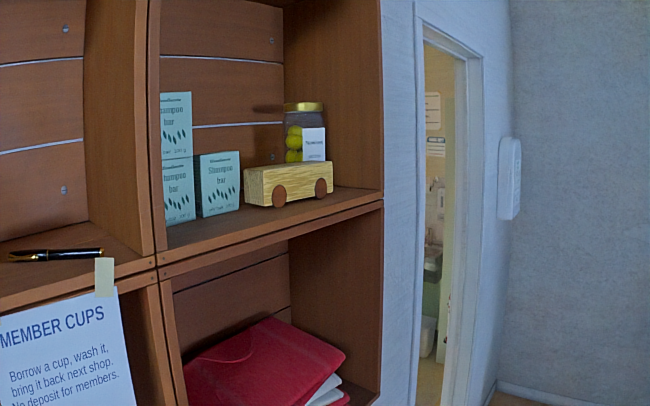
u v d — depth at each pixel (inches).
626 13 71.61
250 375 23.47
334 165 28.49
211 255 16.05
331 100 27.94
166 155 17.67
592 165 86.79
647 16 66.71
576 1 82.29
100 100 15.90
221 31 25.79
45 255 12.49
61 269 11.87
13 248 14.15
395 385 52.22
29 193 16.36
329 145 28.58
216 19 25.32
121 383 12.68
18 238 15.94
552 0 87.54
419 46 48.69
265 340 26.92
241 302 29.28
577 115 88.25
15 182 15.59
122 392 12.71
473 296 80.40
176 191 18.23
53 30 16.38
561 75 89.91
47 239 15.84
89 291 11.74
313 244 30.87
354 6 25.49
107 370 12.22
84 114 18.52
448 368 86.26
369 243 27.18
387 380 50.09
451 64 132.74
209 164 19.70
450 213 125.34
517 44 97.86
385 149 44.65
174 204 18.20
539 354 102.77
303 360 25.04
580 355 92.75
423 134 50.81
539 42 92.95
